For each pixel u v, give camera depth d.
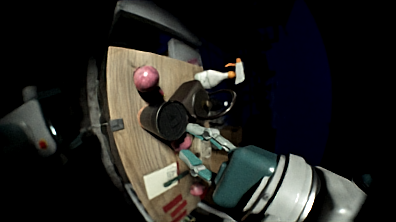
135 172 0.230
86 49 0.499
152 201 0.252
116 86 0.208
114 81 0.203
